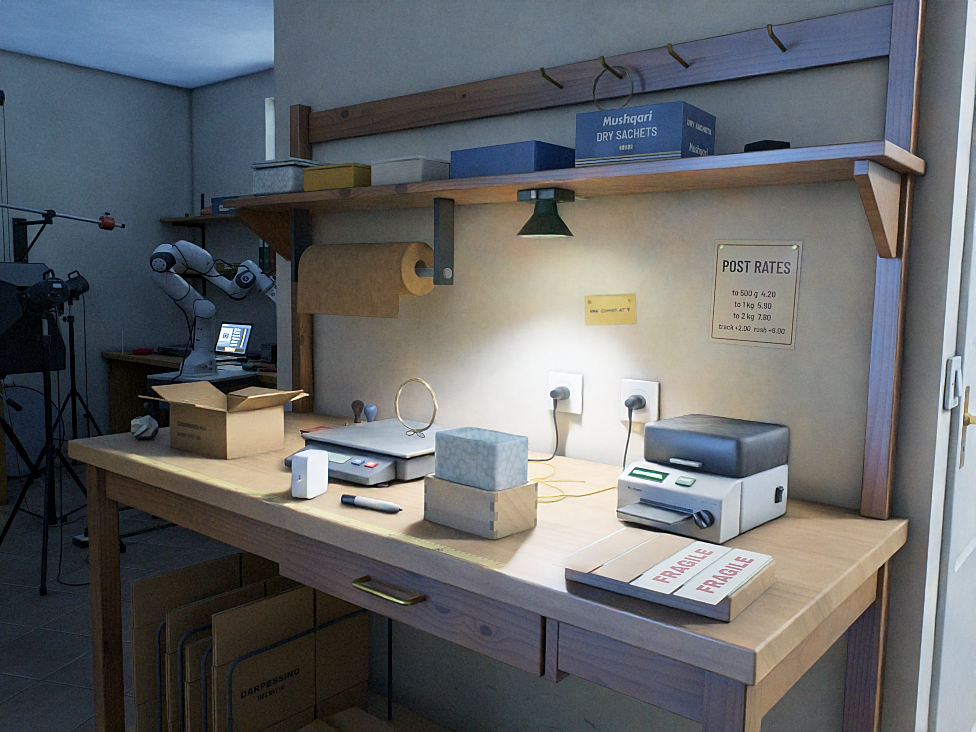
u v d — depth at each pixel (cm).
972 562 169.3
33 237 514.1
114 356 540.7
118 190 553.0
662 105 135.0
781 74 142.0
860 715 135.4
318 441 165.2
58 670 260.2
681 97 154.1
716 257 151.6
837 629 116.7
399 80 200.9
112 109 545.8
